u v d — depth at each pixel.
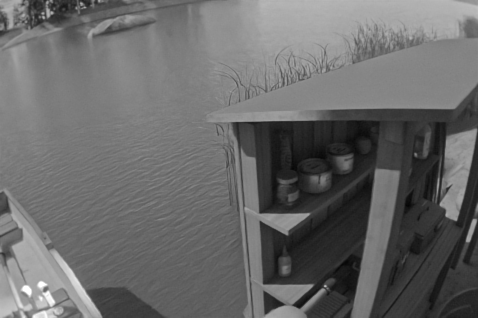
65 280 2.088
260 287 1.230
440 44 1.743
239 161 1.050
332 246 1.363
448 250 1.806
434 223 1.843
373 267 0.815
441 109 0.503
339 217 1.523
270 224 1.051
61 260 2.069
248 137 0.983
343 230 1.443
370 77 0.962
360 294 0.880
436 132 2.423
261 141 0.988
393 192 0.704
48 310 1.872
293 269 1.274
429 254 1.809
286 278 1.237
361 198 1.633
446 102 0.531
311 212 1.065
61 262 2.052
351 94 0.771
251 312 1.357
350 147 1.264
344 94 0.790
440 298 2.407
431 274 1.671
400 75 0.895
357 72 1.128
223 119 0.925
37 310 1.860
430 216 1.895
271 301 1.297
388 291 1.627
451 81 0.689
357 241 1.373
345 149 1.253
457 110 0.509
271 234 1.156
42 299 1.952
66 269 1.995
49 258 2.286
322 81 1.086
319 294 1.125
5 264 2.169
